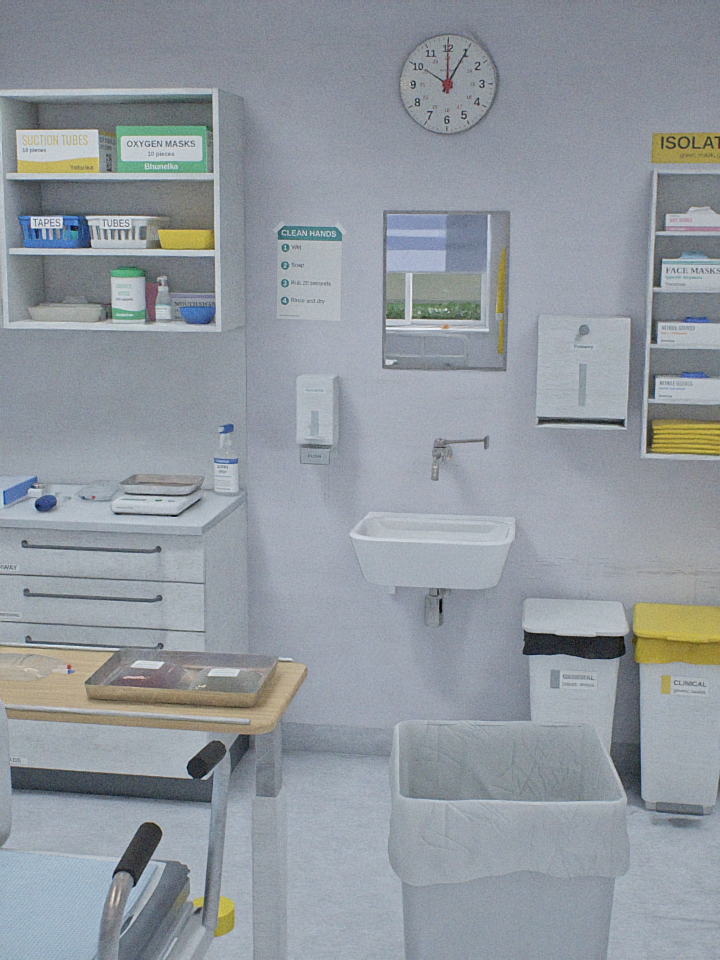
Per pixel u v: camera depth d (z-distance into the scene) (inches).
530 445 174.79
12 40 176.11
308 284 175.61
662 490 173.17
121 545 163.12
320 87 171.04
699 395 164.80
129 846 70.08
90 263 179.23
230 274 169.20
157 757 167.24
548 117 167.38
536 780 110.71
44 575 165.47
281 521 181.78
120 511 166.06
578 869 95.40
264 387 178.94
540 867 95.60
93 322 171.11
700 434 166.04
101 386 182.17
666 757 165.85
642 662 163.43
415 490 178.19
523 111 167.72
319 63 170.55
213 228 175.86
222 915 90.82
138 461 183.20
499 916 97.15
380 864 153.76
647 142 166.08
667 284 163.38
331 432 174.06
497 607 179.21
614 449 173.21
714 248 166.61
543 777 110.72
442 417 175.94
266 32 170.90
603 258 169.30
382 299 174.49
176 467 182.51
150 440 182.42
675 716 164.47
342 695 184.74
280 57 171.17
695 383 164.62
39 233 168.92
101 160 167.40
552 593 177.73
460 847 95.29
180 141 164.34
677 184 165.97
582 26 164.91
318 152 172.49
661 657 162.54
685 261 162.58
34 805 168.79
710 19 162.51
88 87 175.63
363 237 173.48
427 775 110.89
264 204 174.72
